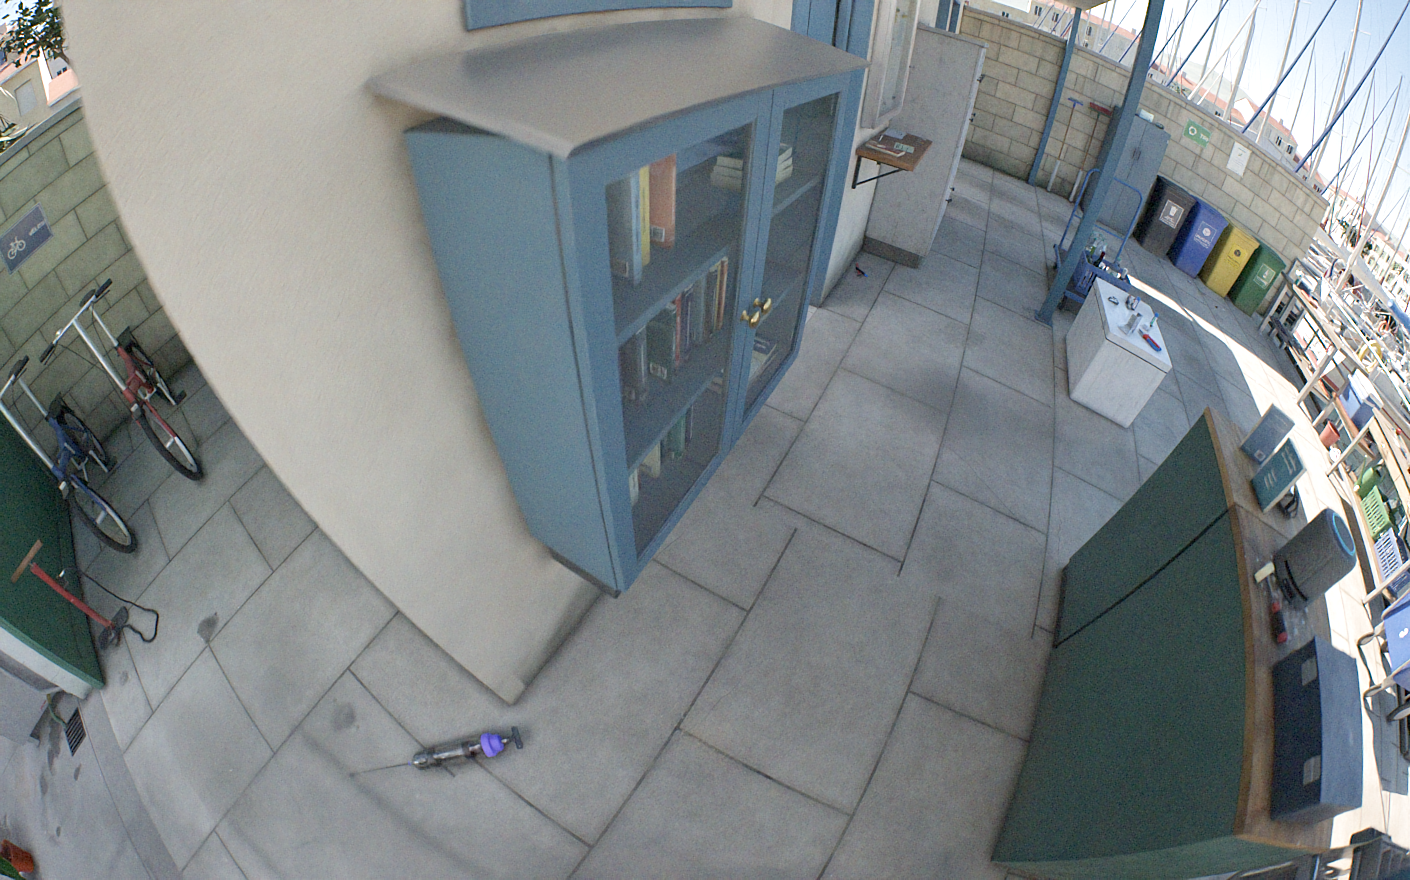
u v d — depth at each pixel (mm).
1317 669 346
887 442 2138
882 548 1787
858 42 1727
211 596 1472
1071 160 4696
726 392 1061
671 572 1721
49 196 1094
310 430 526
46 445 1516
